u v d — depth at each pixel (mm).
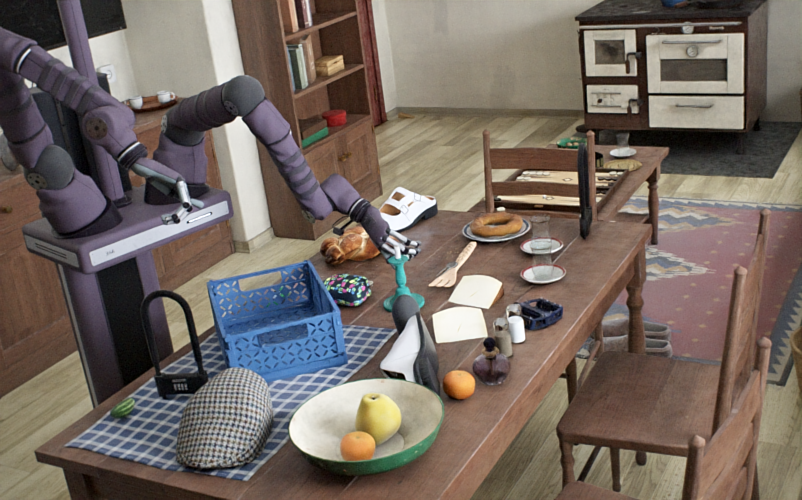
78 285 2746
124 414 2096
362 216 2568
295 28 4886
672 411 2441
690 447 1554
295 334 2369
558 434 2431
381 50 7079
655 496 2863
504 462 3105
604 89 5756
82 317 2780
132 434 2044
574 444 3143
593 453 2664
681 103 5577
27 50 2157
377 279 2642
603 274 2506
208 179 4858
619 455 2858
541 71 6694
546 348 2182
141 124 4424
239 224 5033
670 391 2527
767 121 6102
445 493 1746
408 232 2939
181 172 2631
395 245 2431
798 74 5936
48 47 4436
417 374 1998
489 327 2308
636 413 2451
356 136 5372
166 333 2968
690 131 6094
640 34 5567
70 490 2076
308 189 2503
